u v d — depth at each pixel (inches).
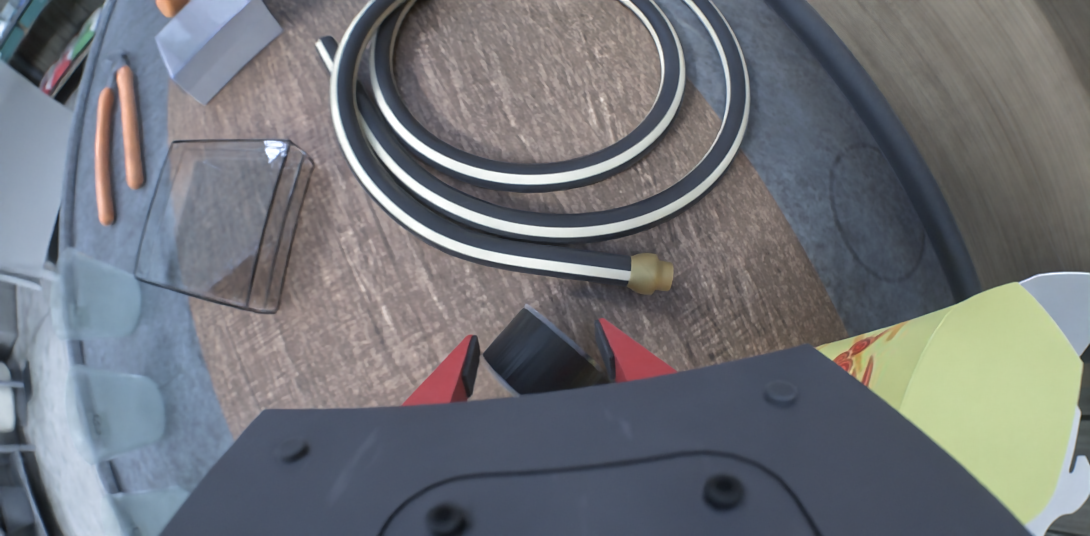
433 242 6.88
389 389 6.76
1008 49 3.47
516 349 5.48
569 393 2.86
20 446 22.02
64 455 28.93
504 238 7.41
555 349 5.37
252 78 8.11
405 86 8.07
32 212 26.05
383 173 6.98
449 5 8.63
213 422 6.39
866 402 2.07
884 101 6.34
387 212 6.94
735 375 2.74
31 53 28.41
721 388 2.62
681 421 2.36
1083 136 2.28
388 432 2.55
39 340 32.77
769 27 8.98
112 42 8.82
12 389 25.06
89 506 27.74
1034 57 2.87
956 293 6.02
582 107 8.07
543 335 5.46
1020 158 4.31
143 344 6.60
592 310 7.19
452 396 4.44
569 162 7.20
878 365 3.90
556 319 7.14
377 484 2.04
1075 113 2.31
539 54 8.34
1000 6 3.09
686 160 7.90
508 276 7.27
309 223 7.35
